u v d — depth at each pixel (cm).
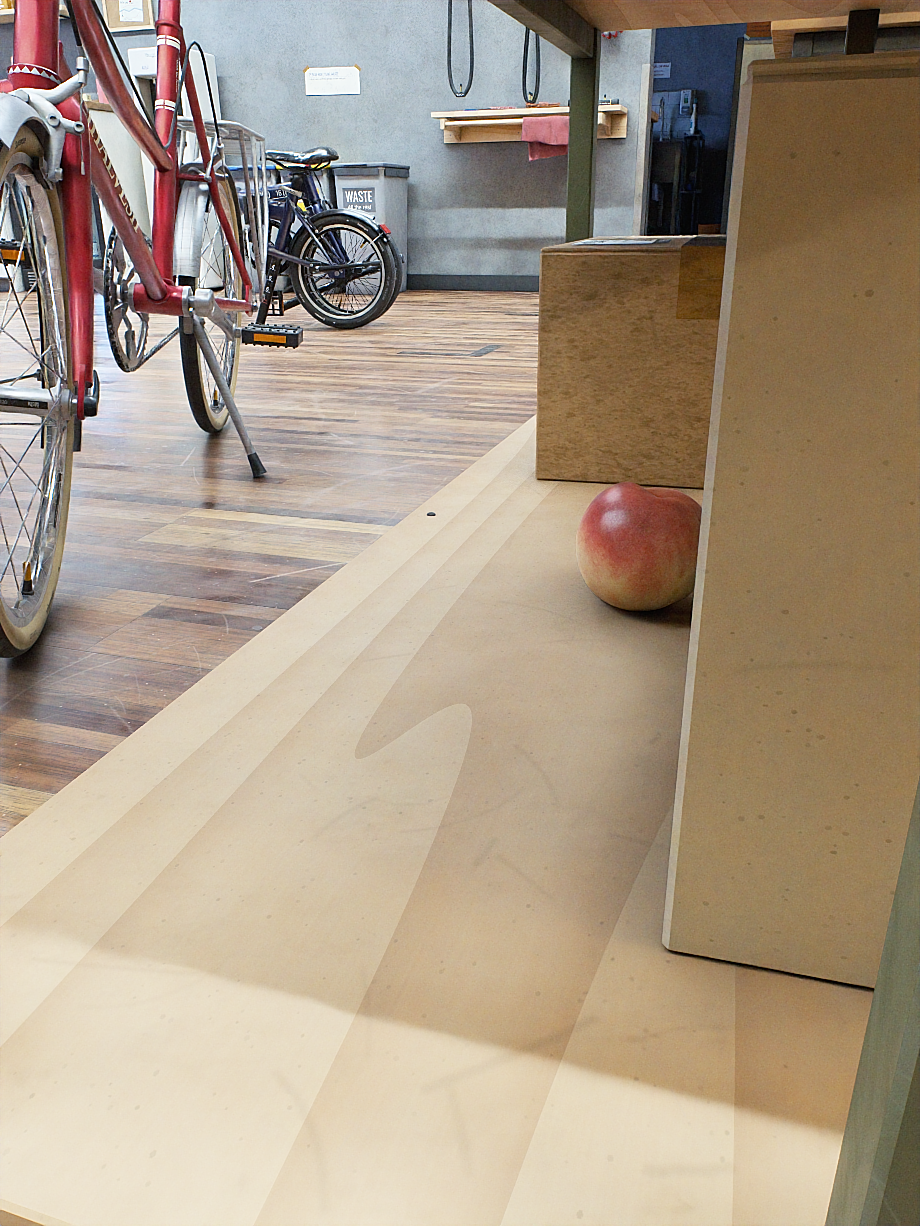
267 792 40.3
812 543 24.9
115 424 189.1
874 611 25.1
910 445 23.3
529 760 42.4
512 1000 29.6
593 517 55.8
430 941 32.0
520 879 34.9
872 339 22.6
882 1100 15.2
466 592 61.2
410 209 491.4
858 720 26.4
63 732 76.8
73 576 109.9
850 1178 17.3
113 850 36.7
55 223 93.7
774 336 23.2
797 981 30.2
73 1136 25.3
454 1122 25.6
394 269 328.2
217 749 43.5
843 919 28.9
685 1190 23.8
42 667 87.9
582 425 83.5
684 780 28.6
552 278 79.4
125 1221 23.2
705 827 29.0
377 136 482.7
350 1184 24.0
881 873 28.0
